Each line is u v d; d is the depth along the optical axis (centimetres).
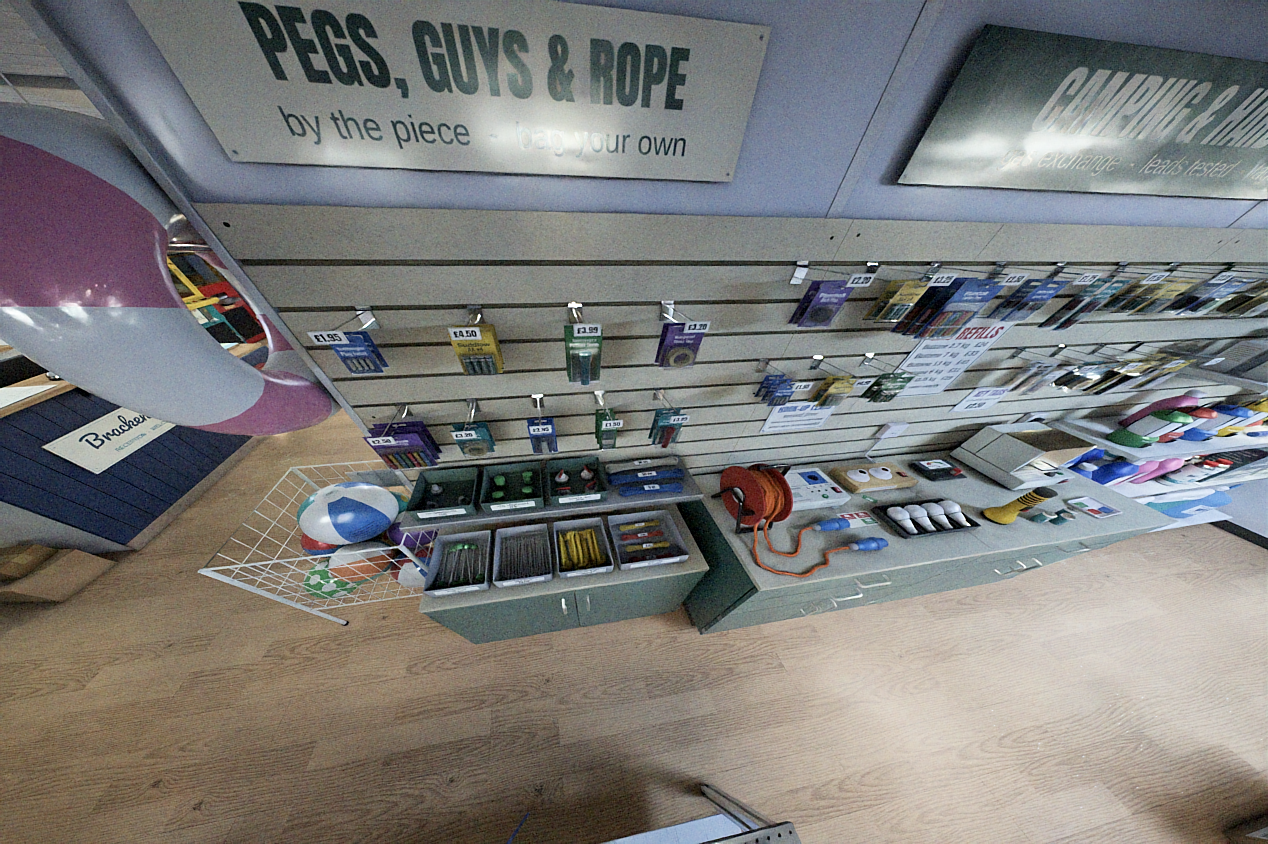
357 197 55.9
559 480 111.2
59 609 163.5
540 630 146.4
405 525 96.4
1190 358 128.0
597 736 128.1
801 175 63.7
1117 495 133.3
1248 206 84.8
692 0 45.6
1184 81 60.2
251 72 43.1
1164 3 53.3
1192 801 117.0
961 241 77.8
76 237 41.7
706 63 49.0
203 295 413.7
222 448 247.7
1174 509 209.3
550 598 111.5
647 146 55.2
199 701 134.6
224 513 216.2
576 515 131.1
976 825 111.3
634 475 113.8
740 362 96.1
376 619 162.7
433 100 47.5
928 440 150.7
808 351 96.9
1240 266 98.3
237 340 436.7
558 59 46.4
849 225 70.9
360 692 138.2
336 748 123.8
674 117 53.0
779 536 112.7
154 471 203.9
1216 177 75.3
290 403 70.4
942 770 122.2
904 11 49.5
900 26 50.6
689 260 71.2
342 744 124.7
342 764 120.2
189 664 145.2
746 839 68.5
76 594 169.9
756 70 50.4
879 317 76.6
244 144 47.9
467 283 67.6
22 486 153.1
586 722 131.6
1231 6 54.9
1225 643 161.7
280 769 118.9
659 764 122.0
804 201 67.3
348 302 66.8
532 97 48.8
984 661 152.8
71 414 172.2
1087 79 57.7
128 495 190.0
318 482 242.2
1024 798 116.7
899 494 131.2
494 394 90.7
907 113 59.0
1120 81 58.7
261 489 235.1
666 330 73.2
